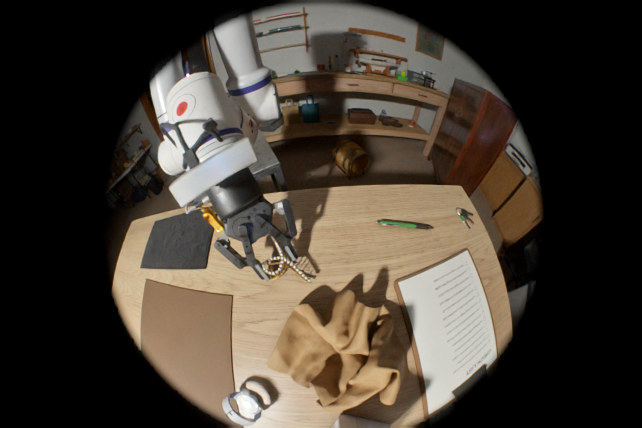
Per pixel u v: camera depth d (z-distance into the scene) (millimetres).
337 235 307
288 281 261
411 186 373
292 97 1557
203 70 1886
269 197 370
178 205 1450
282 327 218
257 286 256
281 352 180
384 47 960
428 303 217
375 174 1496
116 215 1622
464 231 291
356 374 145
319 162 1629
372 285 250
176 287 242
